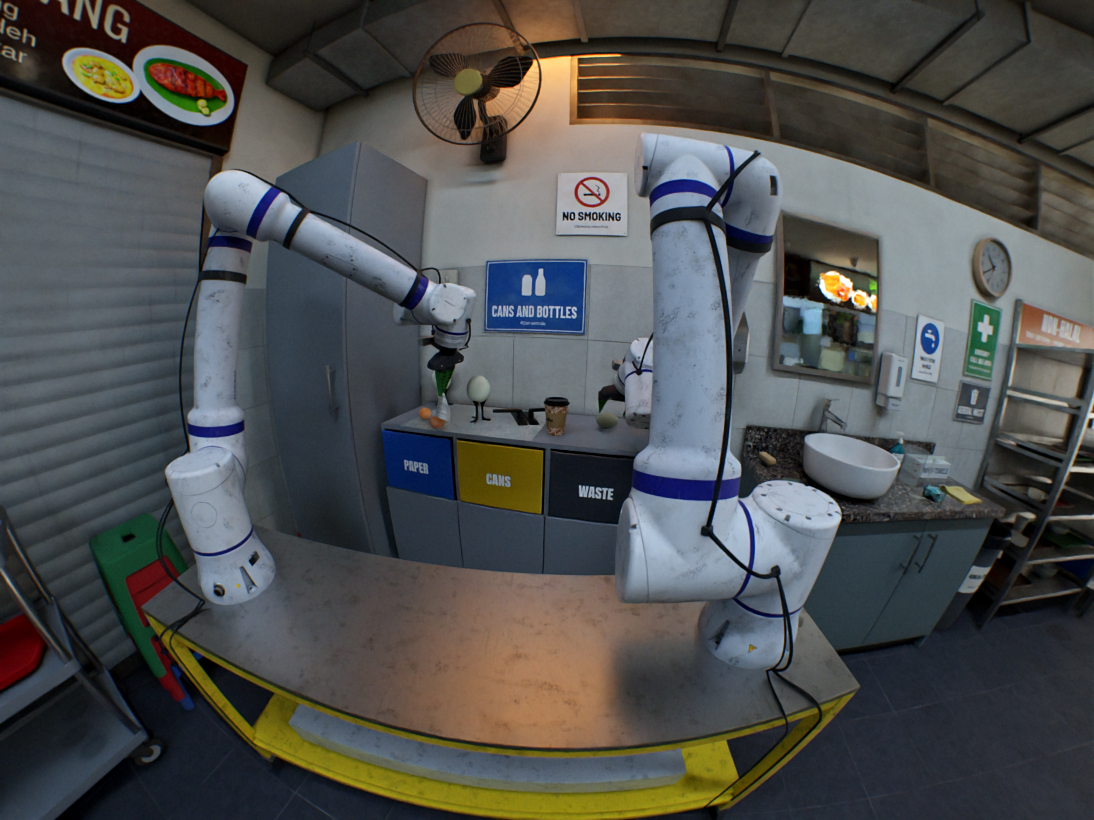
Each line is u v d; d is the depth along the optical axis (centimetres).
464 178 130.1
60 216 36.1
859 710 69.2
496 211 131.4
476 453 114.2
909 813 31.2
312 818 42.6
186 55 48.6
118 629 56.2
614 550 111.9
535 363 143.9
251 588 49.8
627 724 35.8
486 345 146.5
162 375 85.5
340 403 110.3
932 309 94.0
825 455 89.8
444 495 121.4
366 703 35.2
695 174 41.4
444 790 50.9
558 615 59.0
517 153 122.9
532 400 147.9
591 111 114.5
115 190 49.8
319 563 64.5
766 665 41.5
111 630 53.6
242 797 40.0
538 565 119.9
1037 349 66.5
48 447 42.4
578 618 58.3
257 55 76.9
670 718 35.9
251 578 49.7
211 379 53.7
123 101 38.4
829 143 92.3
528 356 143.8
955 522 70.4
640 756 56.3
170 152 63.3
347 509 122.3
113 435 65.3
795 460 123.1
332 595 56.0
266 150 107.2
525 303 138.0
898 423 111.1
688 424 42.3
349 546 128.2
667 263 44.1
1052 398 59.6
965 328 89.3
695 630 53.2
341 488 120.2
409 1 68.9
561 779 51.3
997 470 95.0
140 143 51.3
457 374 152.5
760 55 84.4
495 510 117.8
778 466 117.5
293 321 107.9
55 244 37.1
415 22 78.6
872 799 39.3
